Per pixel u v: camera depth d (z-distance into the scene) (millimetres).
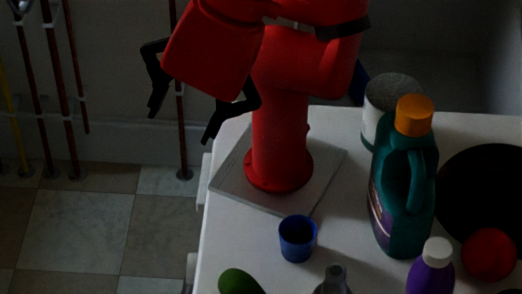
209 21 1137
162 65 1182
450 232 1737
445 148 1877
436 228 1750
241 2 1106
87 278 2863
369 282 1672
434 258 1416
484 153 1782
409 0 2553
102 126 3036
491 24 2553
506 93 2324
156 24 2756
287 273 1683
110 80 2924
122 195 3070
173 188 3090
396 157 1594
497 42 2466
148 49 1192
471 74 2611
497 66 2441
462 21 2586
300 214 1751
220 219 1760
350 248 1719
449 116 1933
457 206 1730
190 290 1885
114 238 2959
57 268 2885
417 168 1559
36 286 2843
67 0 2657
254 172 1802
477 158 1774
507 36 2368
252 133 1751
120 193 3075
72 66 2893
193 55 1162
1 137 3111
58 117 3035
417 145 1566
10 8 2750
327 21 1548
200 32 1146
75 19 2763
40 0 2612
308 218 1685
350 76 1592
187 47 1160
